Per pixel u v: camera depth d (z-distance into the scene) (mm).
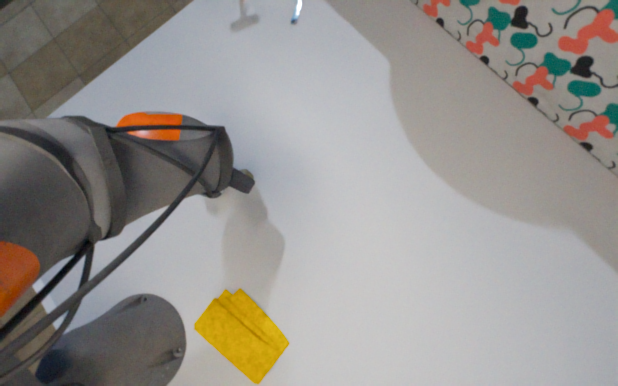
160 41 897
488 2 652
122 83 883
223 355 693
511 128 736
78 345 535
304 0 871
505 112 745
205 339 707
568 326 642
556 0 544
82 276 270
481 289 674
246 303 720
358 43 825
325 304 704
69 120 289
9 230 191
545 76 662
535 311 655
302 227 745
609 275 653
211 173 413
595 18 515
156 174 335
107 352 544
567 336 639
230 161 442
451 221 709
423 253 702
